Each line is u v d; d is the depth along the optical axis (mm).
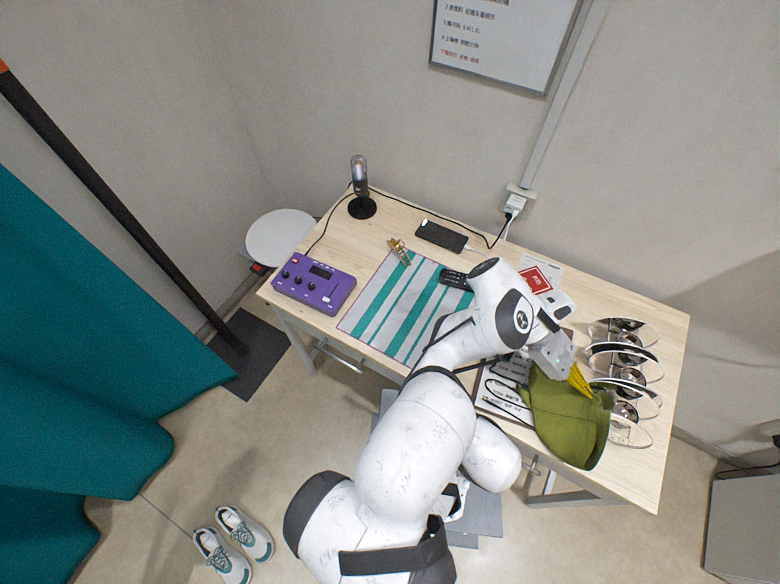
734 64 620
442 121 988
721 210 801
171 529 1398
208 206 1481
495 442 657
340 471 1496
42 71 869
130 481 1351
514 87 821
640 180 841
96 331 1100
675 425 1494
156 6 1017
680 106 701
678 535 1370
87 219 1099
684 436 1506
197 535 1334
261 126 1406
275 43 1077
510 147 944
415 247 1147
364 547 392
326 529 410
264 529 1381
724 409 1274
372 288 1069
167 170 1257
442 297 1050
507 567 1326
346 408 1627
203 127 1307
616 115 767
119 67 1003
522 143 919
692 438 1488
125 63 1011
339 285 1034
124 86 1033
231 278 1799
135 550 1365
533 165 929
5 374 826
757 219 778
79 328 1043
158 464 1432
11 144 877
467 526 915
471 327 631
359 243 1158
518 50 762
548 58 745
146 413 1466
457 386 483
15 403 834
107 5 922
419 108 994
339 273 1055
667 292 1032
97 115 1006
